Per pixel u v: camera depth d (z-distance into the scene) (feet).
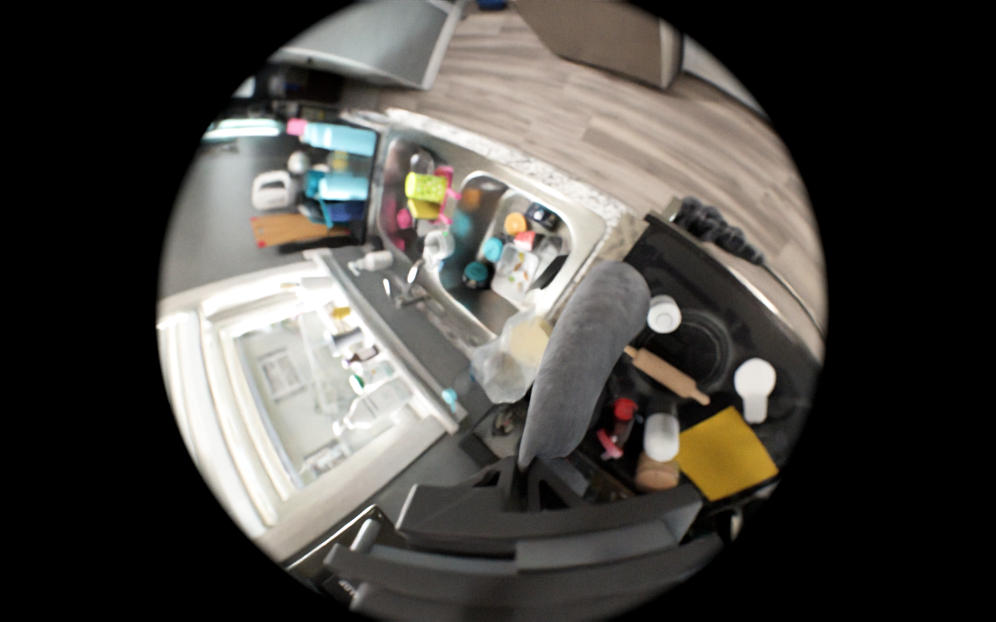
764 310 0.941
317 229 2.883
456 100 4.696
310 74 5.690
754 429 1.072
